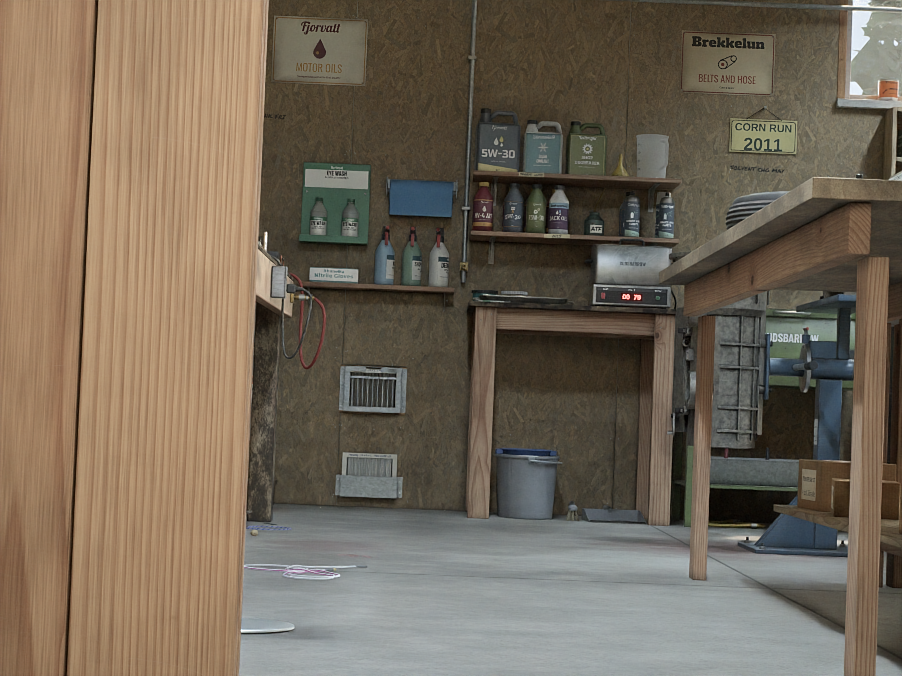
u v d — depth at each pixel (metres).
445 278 9.087
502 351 9.177
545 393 9.172
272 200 9.194
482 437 8.593
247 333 1.684
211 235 1.686
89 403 1.680
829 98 9.230
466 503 9.114
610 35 9.232
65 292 1.684
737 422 7.109
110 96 1.690
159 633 1.674
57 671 1.672
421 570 5.672
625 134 9.217
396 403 9.115
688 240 9.202
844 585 5.747
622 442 9.167
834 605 5.090
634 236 8.959
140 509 1.678
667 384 8.607
